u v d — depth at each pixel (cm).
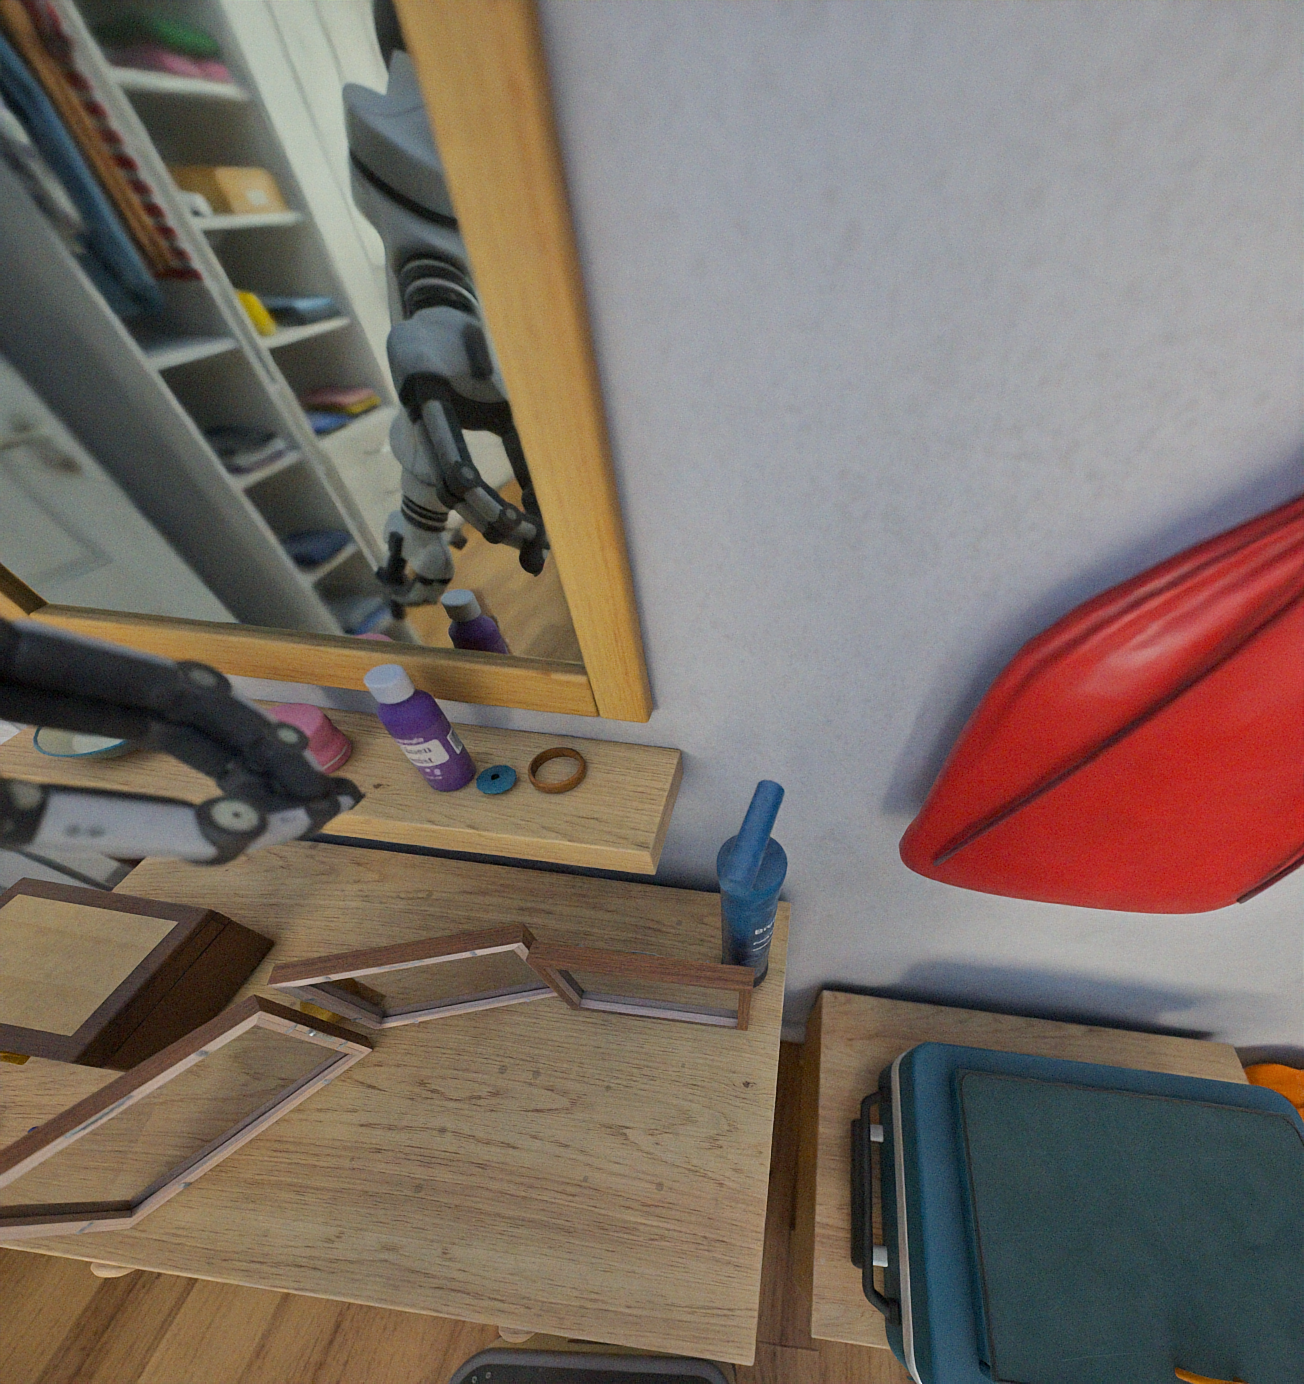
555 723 47.4
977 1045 90.9
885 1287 68.8
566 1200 46.9
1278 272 20.5
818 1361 99.6
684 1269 44.4
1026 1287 53.0
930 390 24.8
